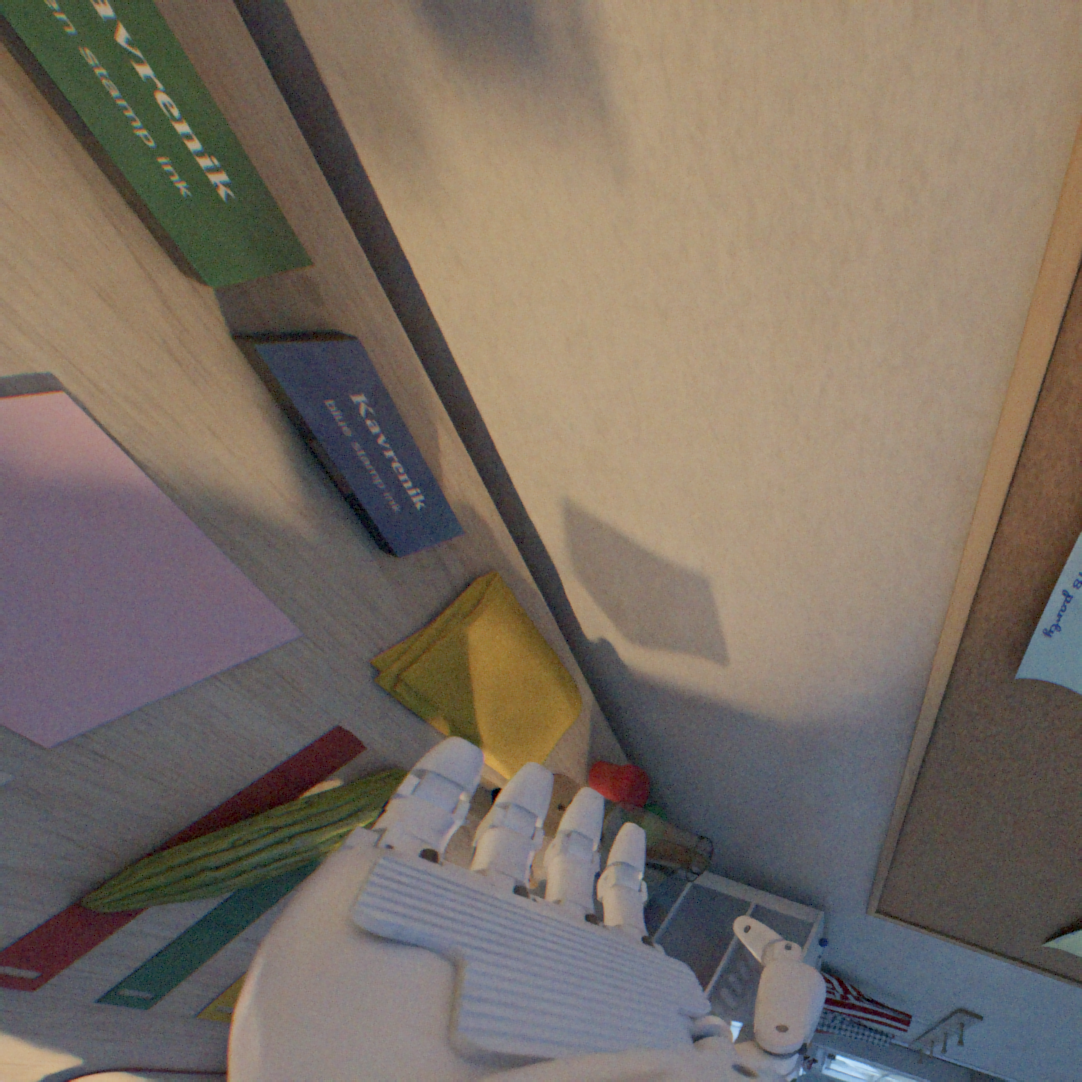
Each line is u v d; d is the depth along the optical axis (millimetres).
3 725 201
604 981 92
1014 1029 1355
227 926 292
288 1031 54
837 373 271
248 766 278
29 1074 238
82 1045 252
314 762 306
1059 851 574
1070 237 201
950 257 225
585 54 205
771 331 263
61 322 185
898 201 215
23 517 190
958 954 980
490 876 115
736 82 201
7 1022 227
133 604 221
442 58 216
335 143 247
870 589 373
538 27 203
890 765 542
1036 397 245
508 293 280
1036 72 182
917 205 215
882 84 193
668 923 816
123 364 200
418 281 287
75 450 196
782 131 208
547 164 234
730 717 546
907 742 504
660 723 592
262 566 257
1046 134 192
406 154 244
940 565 343
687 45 197
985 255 222
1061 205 195
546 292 275
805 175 216
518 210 250
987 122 193
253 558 253
